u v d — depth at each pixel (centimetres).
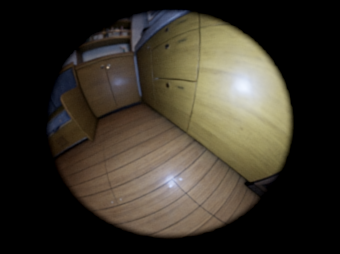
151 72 50.1
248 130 16.5
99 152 40.0
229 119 22.2
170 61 30.2
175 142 52.2
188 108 38.5
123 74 65.1
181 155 43.6
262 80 7.0
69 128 26.7
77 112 32.5
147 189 26.0
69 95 21.2
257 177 11.9
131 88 83.4
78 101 34.8
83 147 39.5
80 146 39.3
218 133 28.9
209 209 14.3
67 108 19.8
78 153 32.7
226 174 28.9
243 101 15.2
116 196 18.8
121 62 53.5
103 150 42.2
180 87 35.4
